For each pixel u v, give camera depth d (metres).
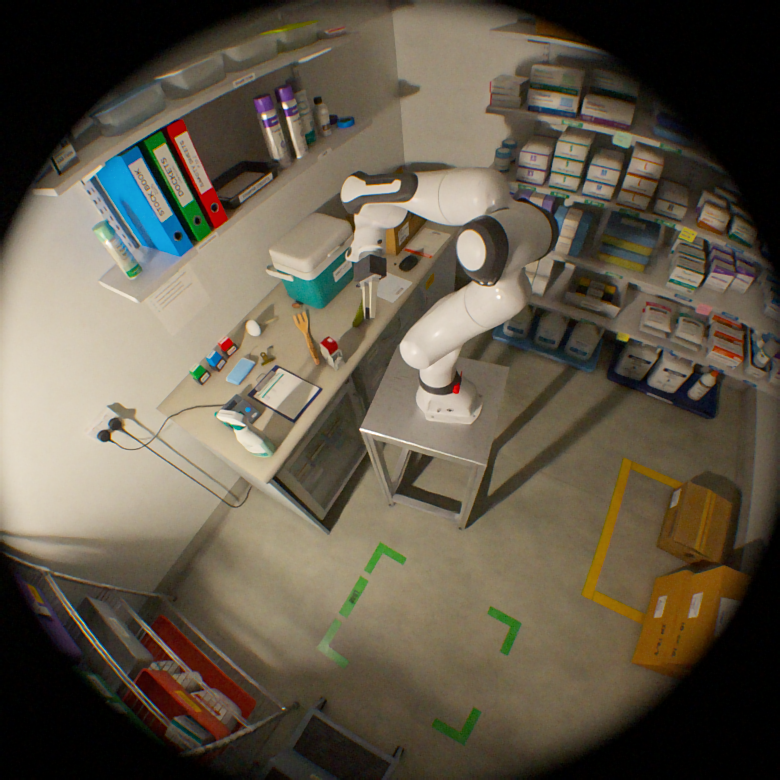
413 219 1.672
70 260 0.890
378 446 1.324
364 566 1.772
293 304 1.535
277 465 1.159
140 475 1.383
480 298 0.701
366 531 1.865
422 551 1.780
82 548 1.237
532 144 1.462
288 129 1.152
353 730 1.387
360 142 1.733
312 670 1.538
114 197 0.884
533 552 1.713
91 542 1.268
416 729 1.368
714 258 1.450
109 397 1.155
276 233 1.527
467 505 1.470
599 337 2.128
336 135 1.320
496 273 0.613
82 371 1.041
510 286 0.657
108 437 1.146
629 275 1.590
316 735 1.247
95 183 0.859
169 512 1.595
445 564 1.734
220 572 1.823
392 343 1.628
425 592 1.675
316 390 1.291
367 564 1.774
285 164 1.192
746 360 1.583
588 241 1.751
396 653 1.545
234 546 1.893
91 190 0.850
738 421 1.916
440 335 0.835
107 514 1.299
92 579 1.317
